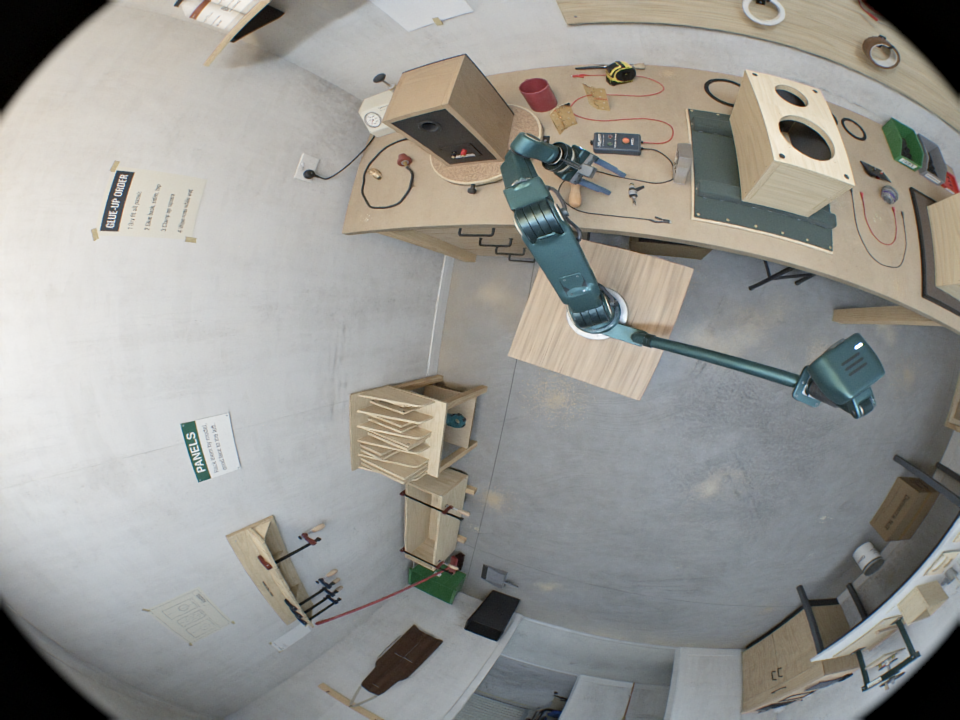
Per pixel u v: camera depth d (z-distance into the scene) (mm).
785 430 1089
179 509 594
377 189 883
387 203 871
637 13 242
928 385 545
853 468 857
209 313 671
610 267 700
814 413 1004
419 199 818
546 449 1674
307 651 1045
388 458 1395
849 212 329
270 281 833
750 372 385
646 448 1435
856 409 178
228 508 777
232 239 664
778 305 1056
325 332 1104
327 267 1025
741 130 342
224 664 480
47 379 231
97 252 310
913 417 617
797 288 991
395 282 1387
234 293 730
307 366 1062
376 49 486
